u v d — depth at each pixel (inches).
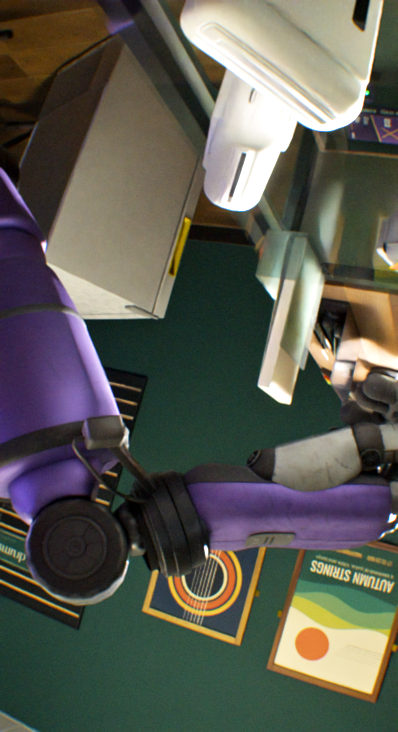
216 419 118.26
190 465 117.78
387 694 94.46
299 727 97.96
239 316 121.98
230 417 117.35
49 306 20.60
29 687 117.74
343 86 12.23
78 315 21.78
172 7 65.38
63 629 118.42
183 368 123.50
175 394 122.68
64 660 116.61
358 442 18.57
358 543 20.30
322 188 39.77
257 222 32.67
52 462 18.79
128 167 70.36
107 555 17.90
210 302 125.07
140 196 71.83
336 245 38.41
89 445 15.78
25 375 18.96
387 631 97.05
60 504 18.39
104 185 68.31
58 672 116.39
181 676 107.71
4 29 75.94
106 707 111.02
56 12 70.43
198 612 109.45
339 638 99.55
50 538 17.85
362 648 97.74
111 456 20.41
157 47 20.27
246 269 124.06
